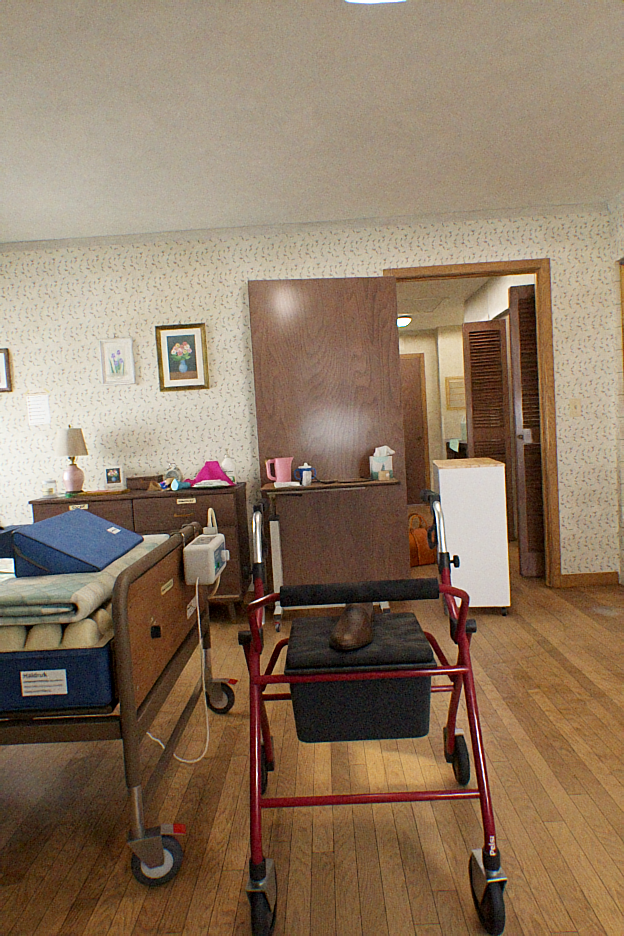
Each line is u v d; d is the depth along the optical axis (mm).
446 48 2046
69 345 3764
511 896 1347
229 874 1468
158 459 3796
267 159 2789
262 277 3715
